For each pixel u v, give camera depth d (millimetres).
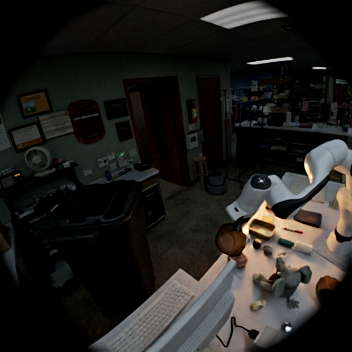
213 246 2146
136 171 2392
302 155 3462
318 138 3541
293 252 973
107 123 2136
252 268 934
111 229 1000
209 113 3565
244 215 652
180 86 2846
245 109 6898
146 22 1298
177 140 3250
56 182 1858
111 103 2084
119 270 1180
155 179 2446
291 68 6223
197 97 3199
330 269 809
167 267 1959
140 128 4907
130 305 1377
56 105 1686
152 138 3733
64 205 1202
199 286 822
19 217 1429
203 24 1503
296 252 968
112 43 1653
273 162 4035
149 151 5309
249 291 818
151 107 3346
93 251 1095
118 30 1356
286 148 3779
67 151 1876
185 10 1169
